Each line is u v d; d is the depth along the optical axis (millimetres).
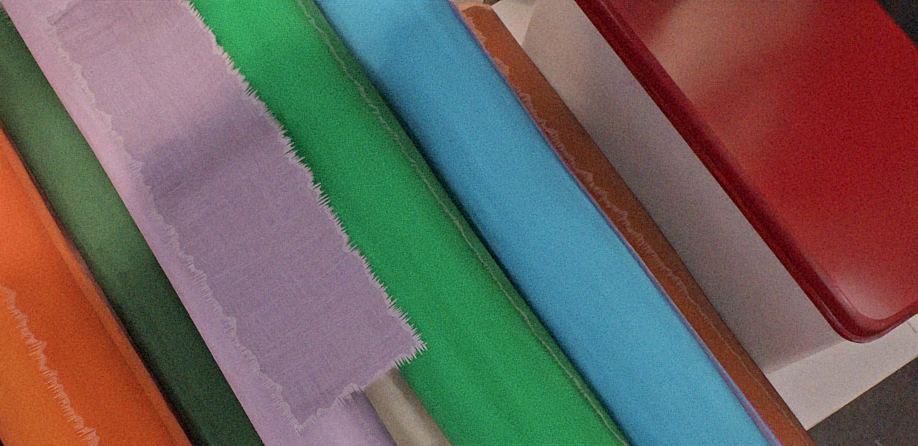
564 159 537
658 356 434
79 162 518
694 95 501
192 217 438
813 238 481
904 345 609
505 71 584
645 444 439
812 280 483
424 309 428
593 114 601
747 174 490
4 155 508
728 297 576
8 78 531
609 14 517
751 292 549
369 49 497
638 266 459
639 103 544
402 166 449
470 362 421
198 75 471
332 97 453
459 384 423
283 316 443
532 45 624
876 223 483
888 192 487
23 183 508
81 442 440
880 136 495
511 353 423
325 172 446
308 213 446
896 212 484
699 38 510
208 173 440
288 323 442
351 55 482
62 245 506
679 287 549
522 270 461
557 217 455
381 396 479
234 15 467
